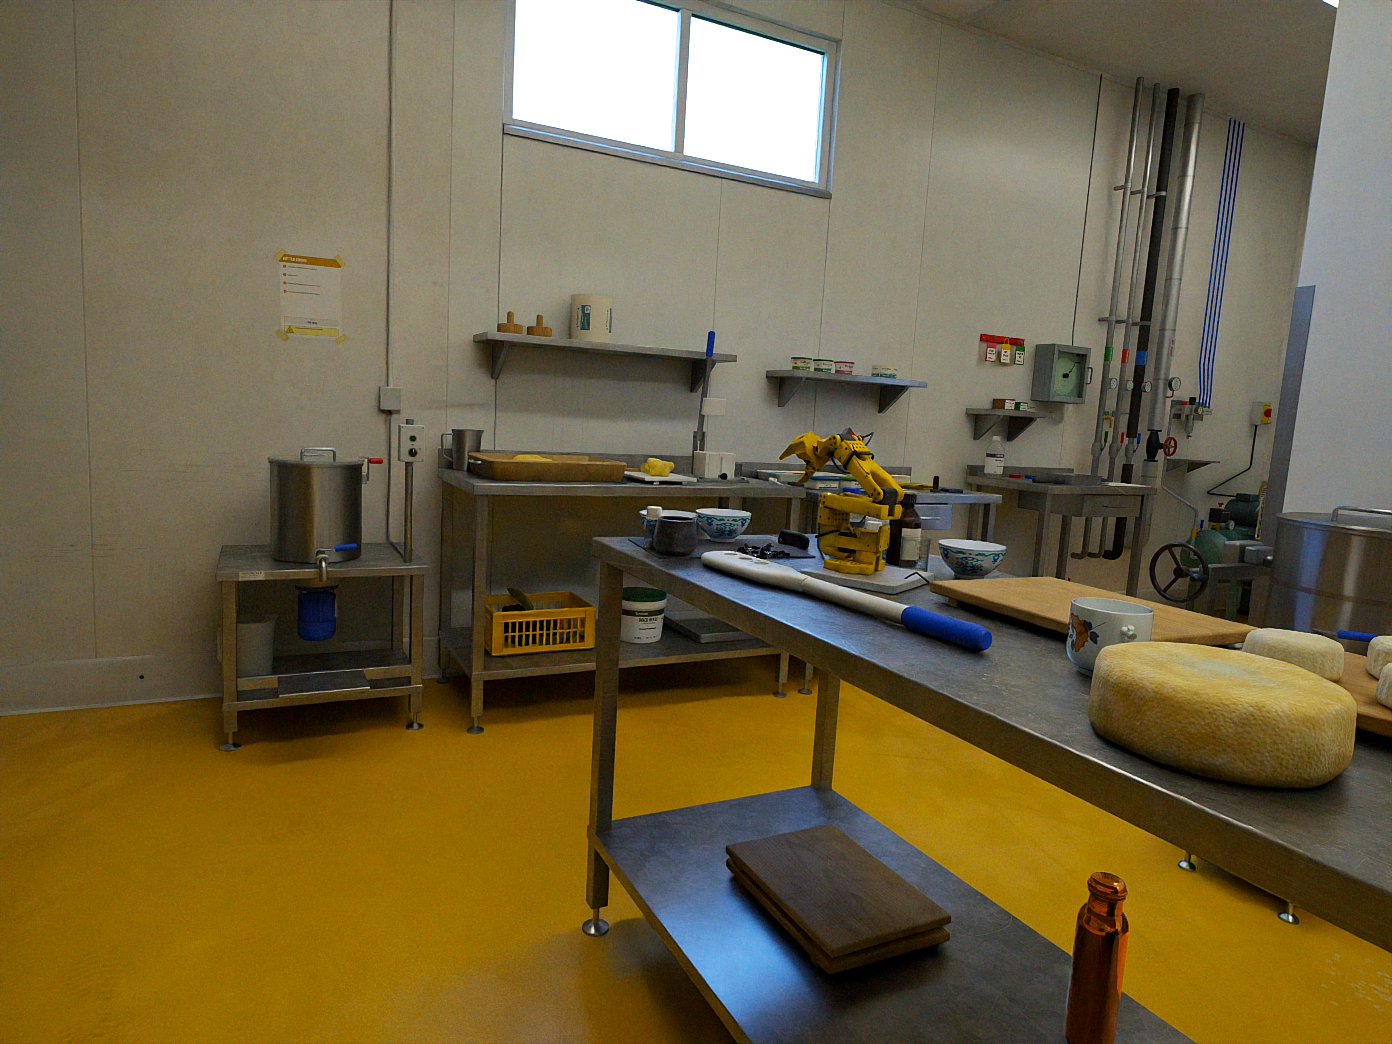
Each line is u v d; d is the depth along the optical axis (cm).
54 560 292.1
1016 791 274.7
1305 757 66.0
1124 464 523.3
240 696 275.5
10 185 273.0
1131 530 547.6
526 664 307.0
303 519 280.1
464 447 331.1
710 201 383.5
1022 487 434.7
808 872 161.2
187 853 210.5
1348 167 277.1
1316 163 285.5
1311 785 67.2
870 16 407.6
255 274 307.2
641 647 337.7
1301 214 581.0
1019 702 85.6
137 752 266.4
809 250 410.3
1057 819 256.4
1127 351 507.2
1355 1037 168.3
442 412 343.5
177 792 241.8
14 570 287.4
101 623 300.8
